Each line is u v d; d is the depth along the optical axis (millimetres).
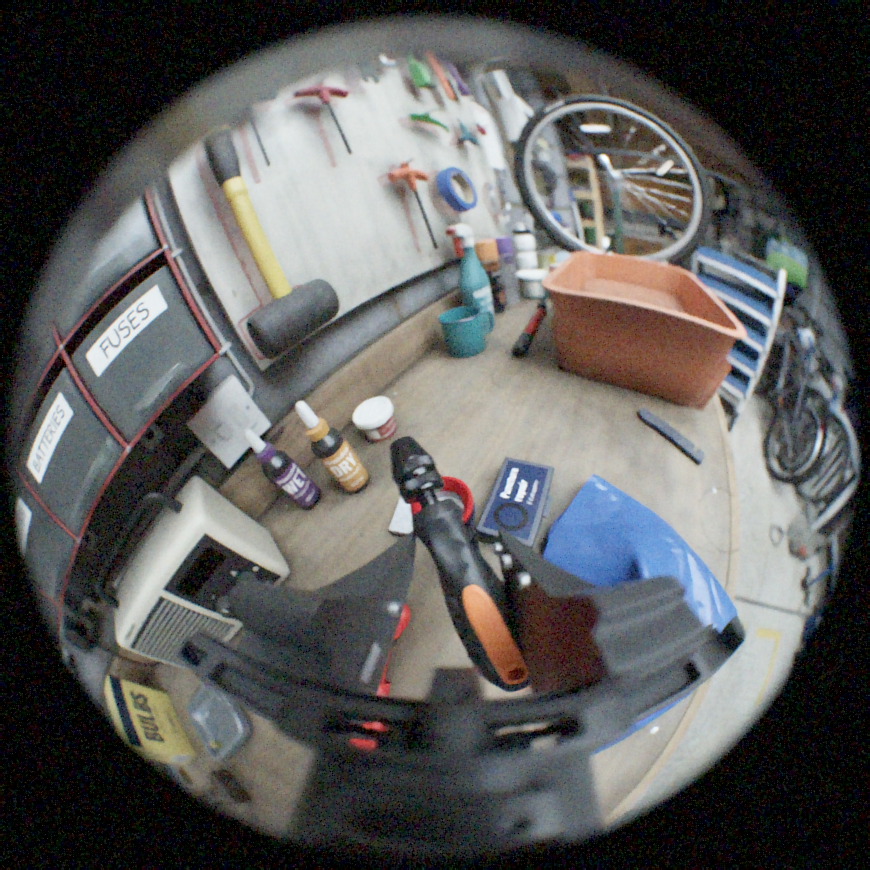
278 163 153
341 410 411
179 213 103
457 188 405
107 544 127
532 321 485
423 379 468
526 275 611
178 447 225
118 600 94
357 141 203
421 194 347
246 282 212
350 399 419
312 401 362
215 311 219
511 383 396
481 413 365
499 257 540
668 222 2136
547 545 198
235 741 78
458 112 277
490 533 217
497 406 367
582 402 328
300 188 198
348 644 51
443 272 529
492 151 477
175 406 212
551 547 194
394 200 314
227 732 91
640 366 276
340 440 274
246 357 277
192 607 148
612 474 243
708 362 190
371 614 66
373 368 438
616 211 389
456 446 334
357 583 71
